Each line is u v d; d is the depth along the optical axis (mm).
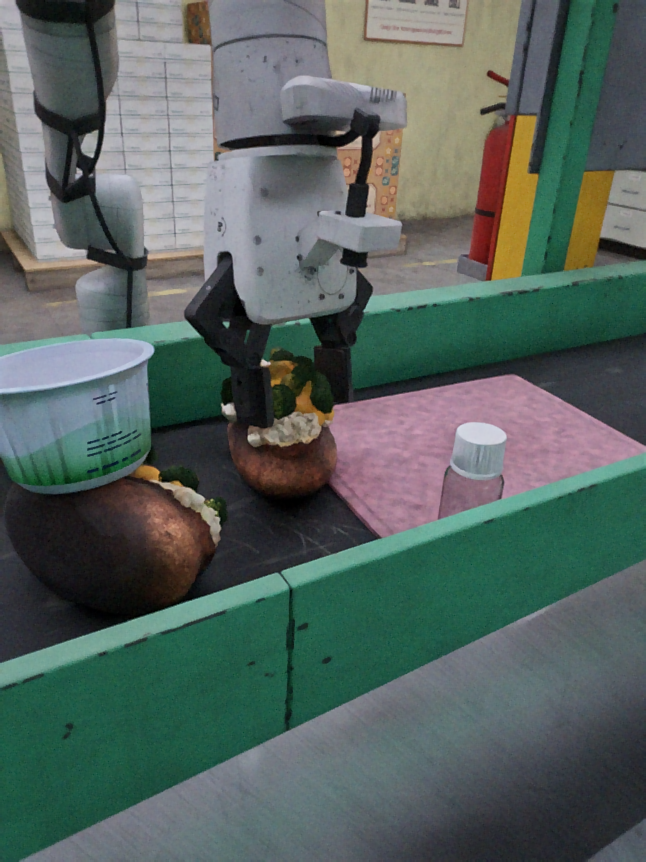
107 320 883
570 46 711
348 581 296
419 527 321
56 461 328
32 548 365
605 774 364
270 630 285
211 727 292
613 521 389
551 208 773
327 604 296
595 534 385
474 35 5550
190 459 532
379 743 331
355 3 4963
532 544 357
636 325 858
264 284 411
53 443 323
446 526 322
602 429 605
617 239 5046
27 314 3387
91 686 250
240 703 295
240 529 453
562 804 350
